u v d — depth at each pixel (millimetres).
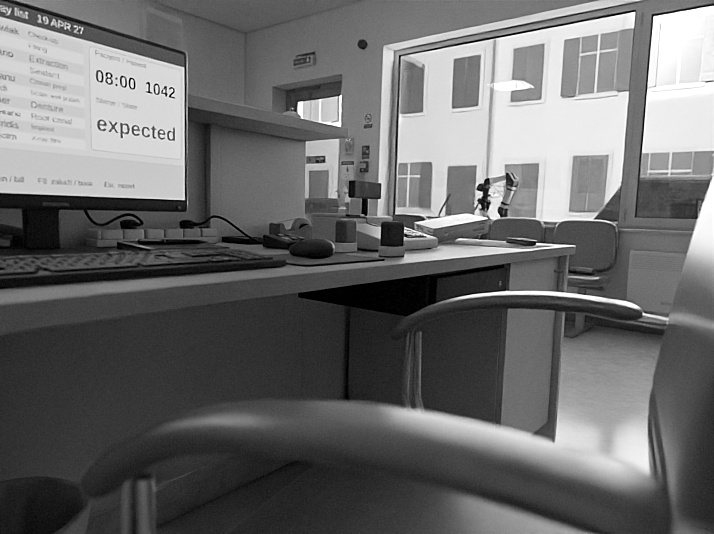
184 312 1442
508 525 658
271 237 1309
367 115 5516
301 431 308
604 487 246
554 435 1953
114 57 976
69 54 912
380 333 1875
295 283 815
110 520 1309
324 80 6016
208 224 1457
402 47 5375
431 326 1741
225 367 1567
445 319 1706
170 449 355
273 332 1704
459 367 1685
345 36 5637
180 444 349
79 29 922
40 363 1170
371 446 286
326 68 5831
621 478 255
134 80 1011
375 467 285
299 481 786
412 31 5119
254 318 1636
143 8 1266
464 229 1775
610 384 2743
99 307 584
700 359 390
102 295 585
